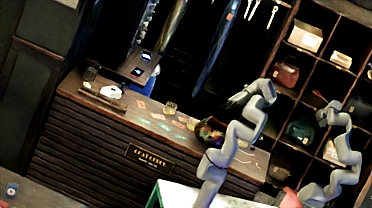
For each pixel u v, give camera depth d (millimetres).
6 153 5703
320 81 7239
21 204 4357
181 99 7539
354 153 5043
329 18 7021
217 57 6783
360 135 7301
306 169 7114
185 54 7374
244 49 7263
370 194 7114
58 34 5312
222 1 7139
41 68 5421
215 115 7540
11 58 5423
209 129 5506
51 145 5649
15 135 5638
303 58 7189
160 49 6860
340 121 5168
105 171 5668
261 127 4964
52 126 5594
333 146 7067
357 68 6865
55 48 5352
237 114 7468
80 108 5509
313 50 6781
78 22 5259
